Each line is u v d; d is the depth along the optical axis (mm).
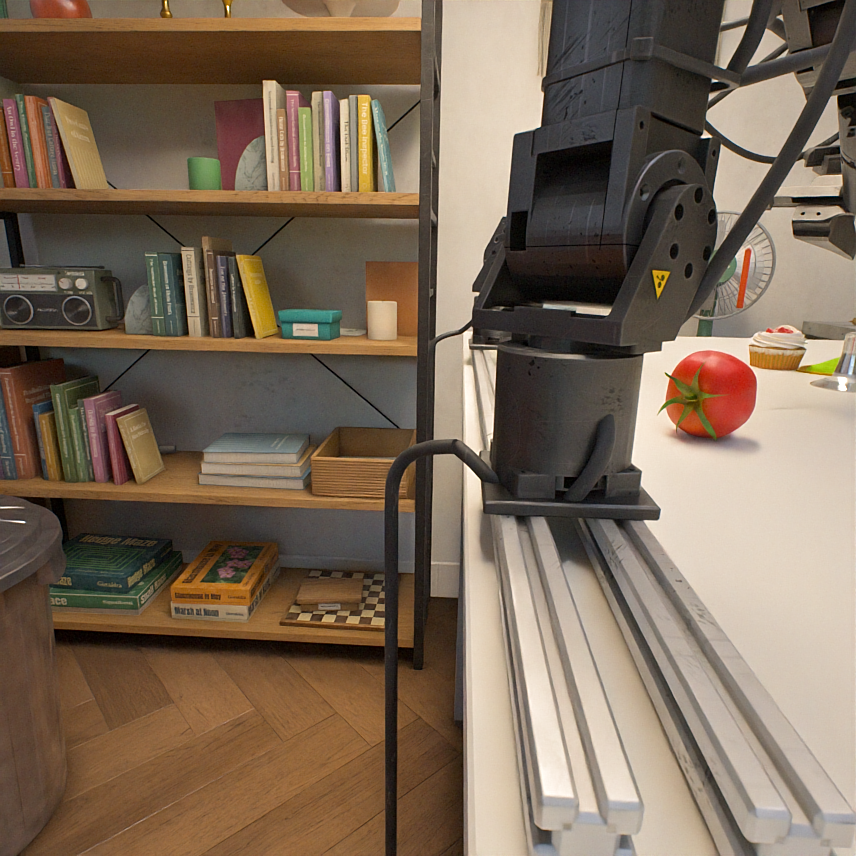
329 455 1592
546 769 116
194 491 1468
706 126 584
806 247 1560
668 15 205
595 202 221
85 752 1263
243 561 1703
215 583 1582
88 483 1508
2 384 1462
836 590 224
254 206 1332
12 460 1509
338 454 1710
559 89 233
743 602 214
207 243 1350
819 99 215
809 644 190
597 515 233
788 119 1483
